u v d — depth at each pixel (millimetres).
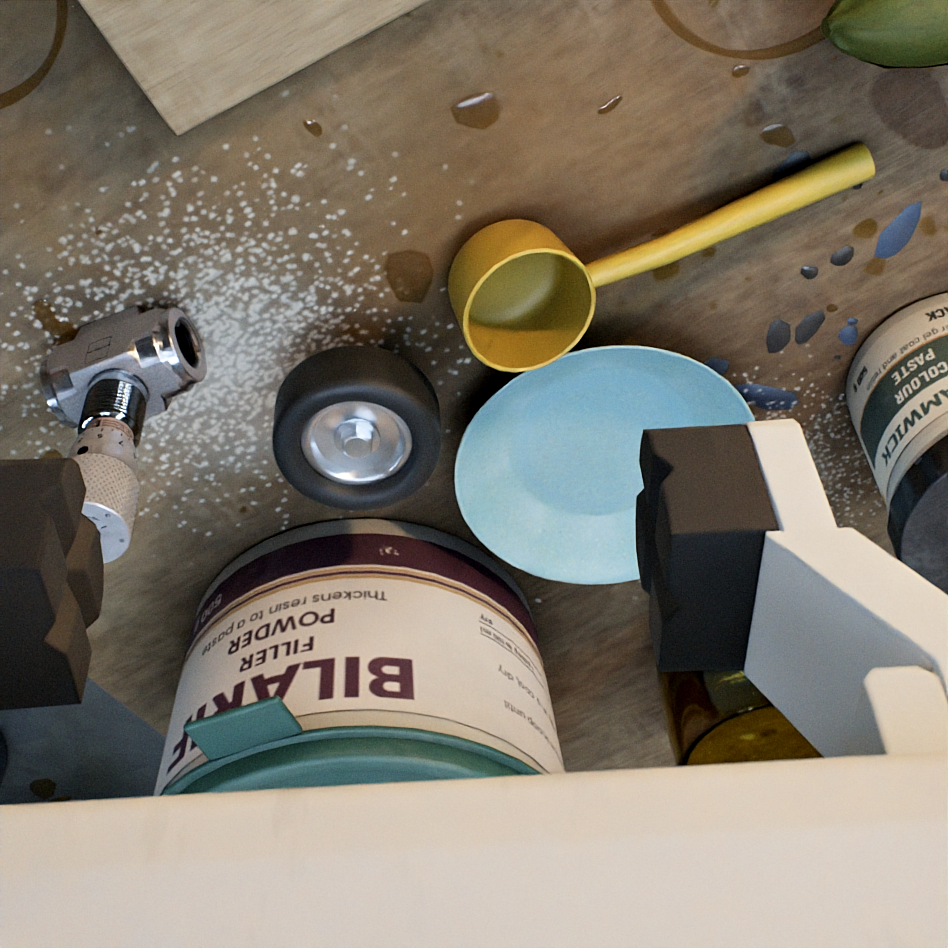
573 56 452
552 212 489
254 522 576
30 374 521
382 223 488
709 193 487
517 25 444
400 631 525
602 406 540
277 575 556
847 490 583
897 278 515
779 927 82
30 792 843
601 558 579
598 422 545
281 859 86
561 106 463
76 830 89
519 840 87
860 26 414
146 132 461
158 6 418
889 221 499
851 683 118
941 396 483
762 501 124
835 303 521
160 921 83
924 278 516
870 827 87
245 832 88
